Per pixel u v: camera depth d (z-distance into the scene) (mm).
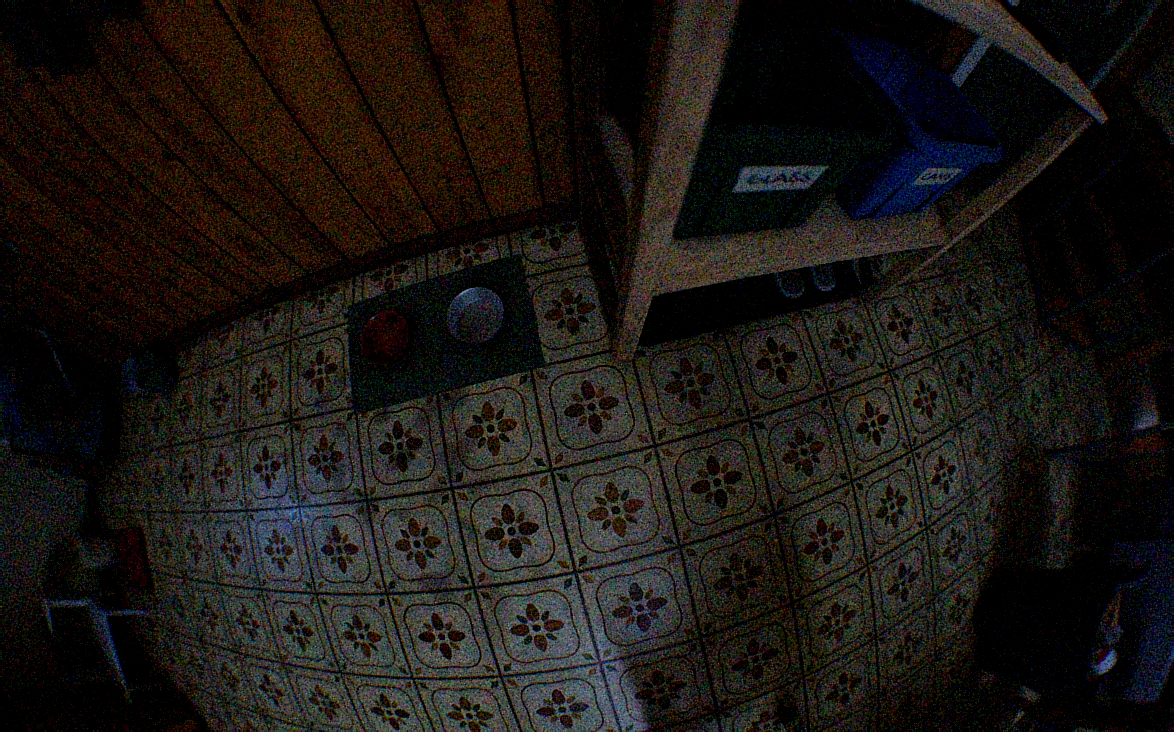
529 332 905
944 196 1097
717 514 788
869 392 869
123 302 578
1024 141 816
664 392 868
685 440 837
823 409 857
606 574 750
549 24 480
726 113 616
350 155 602
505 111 633
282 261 795
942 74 442
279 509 757
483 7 423
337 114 507
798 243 587
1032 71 483
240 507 747
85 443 553
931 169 444
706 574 748
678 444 834
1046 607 397
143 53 182
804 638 689
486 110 618
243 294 840
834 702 620
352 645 664
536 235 984
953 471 798
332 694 606
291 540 735
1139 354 594
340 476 794
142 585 589
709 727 623
